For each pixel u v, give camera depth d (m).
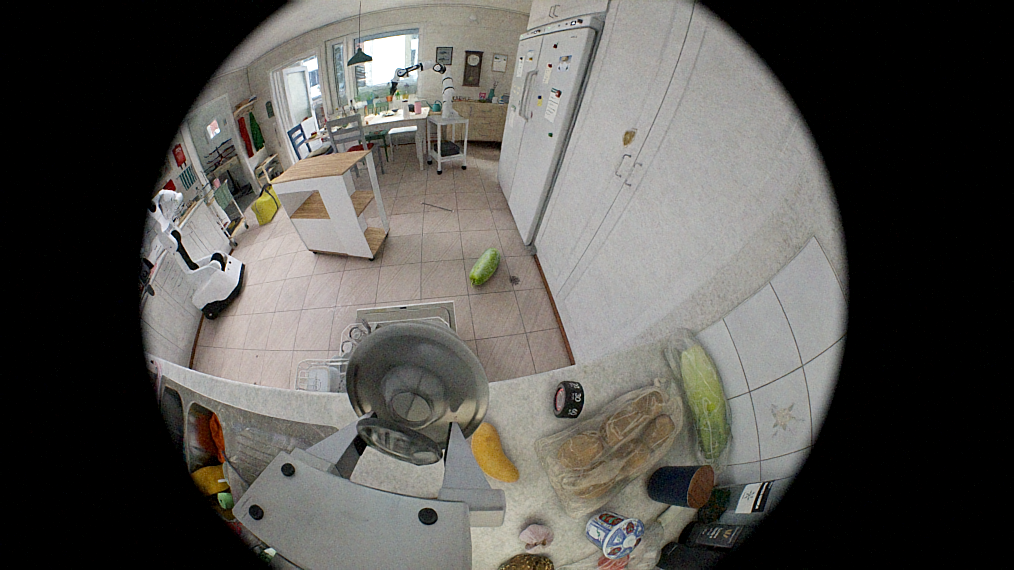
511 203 1.934
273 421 0.227
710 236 0.389
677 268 0.524
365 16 0.899
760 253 0.220
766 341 0.203
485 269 1.487
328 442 0.077
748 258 0.255
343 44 1.190
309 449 0.066
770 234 0.186
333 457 0.068
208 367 0.683
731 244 0.326
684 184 0.435
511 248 1.825
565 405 0.298
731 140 0.229
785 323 0.156
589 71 0.640
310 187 0.953
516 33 1.657
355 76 1.761
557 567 0.157
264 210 1.577
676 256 0.522
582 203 0.989
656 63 0.312
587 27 0.431
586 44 0.508
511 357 1.303
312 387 0.470
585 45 0.514
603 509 0.231
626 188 0.684
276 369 0.955
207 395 0.168
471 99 2.524
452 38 1.638
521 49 1.062
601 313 0.945
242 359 0.884
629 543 0.123
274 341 1.055
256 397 0.239
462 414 0.136
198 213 0.673
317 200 1.282
